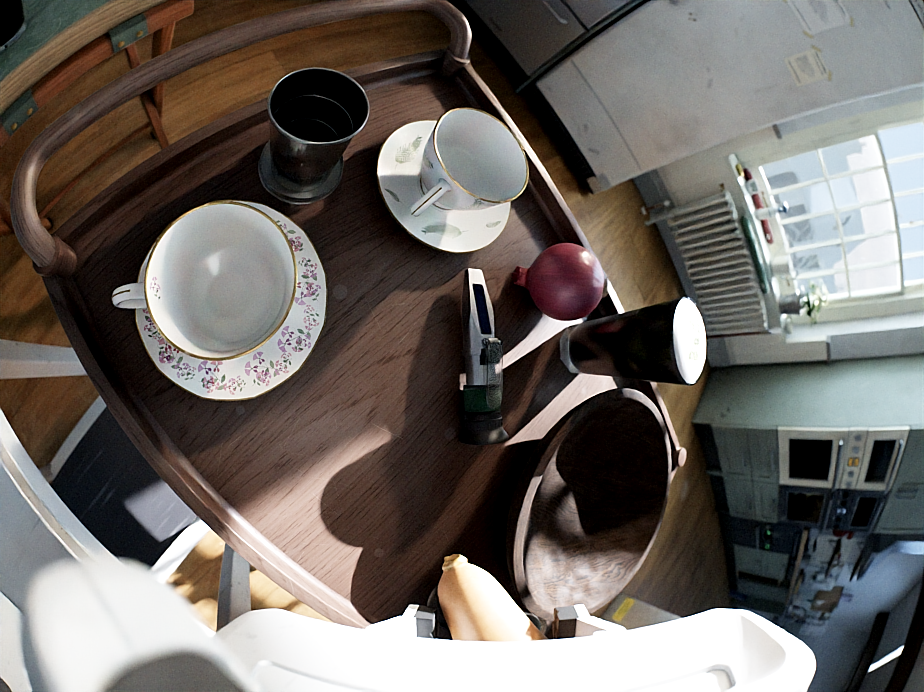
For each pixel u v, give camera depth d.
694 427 2.056
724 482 2.054
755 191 1.418
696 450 2.074
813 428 1.295
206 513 0.177
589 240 1.558
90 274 0.158
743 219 1.430
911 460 0.744
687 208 1.627
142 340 0.168
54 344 0.509
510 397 0.338
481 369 0.287
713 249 1.647
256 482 0.217
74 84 0.449
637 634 0.088
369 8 0.219
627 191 1.805
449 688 0.069
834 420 1.207
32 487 0.100
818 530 1.830
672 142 1.108
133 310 0.178
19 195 0.080
